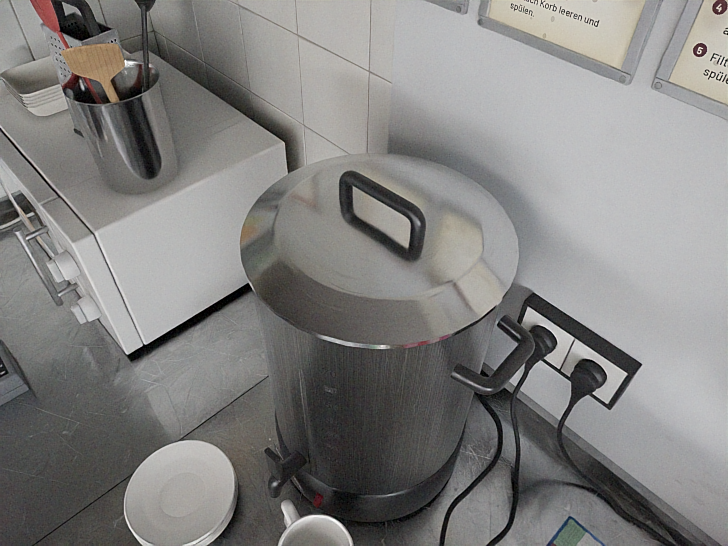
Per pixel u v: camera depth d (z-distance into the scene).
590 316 0.674
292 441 0.678
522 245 0.699
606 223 0.592
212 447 0.776
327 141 0.907
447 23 0.614
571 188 0.602
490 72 0.605
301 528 0.616
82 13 0.745
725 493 0.654
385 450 0.600
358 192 0.558
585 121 0.551
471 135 0.671
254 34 0.907
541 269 0.695
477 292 0.483
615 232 0.589
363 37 0.723
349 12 0.719
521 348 0.520
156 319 0.915
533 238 0.680
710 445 0.635
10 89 0.921
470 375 0.498
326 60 0.803
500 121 0.628
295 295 0.476
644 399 0.676
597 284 0.642
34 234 0.832
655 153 0.514
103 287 0.805
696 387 0.610
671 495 0.723
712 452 0.638
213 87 1.109
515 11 0.540
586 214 0.605
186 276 0.910
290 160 1.027
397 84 0.720
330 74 0.813
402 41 0.677
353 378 0.501
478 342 0.525
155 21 1.154
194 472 0.761
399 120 0.752
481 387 0.492
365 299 0.465
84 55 0.592
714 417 0.612
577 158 0.578
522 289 0.739
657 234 0.554
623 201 0.564
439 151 0.725
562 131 0.576
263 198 0.573
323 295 0.470
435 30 0.631
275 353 0.552
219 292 0.989
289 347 0.514
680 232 0.535
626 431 0.727
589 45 0.503
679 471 0.692
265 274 0.495
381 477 0.650
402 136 0.764
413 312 0.463
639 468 0.743
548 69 0.552
